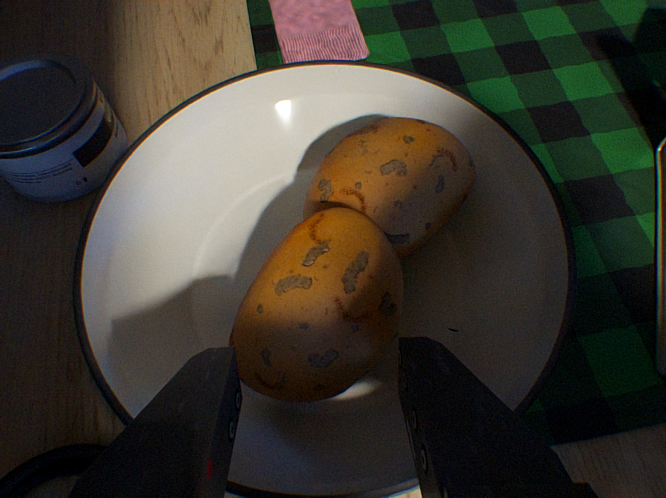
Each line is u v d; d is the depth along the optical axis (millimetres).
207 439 144
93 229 243
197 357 180
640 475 232
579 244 289
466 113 273
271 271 208
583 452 237
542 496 115
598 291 274
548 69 357
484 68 361
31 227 313
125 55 386
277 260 209
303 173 310
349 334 199
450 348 251
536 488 117
